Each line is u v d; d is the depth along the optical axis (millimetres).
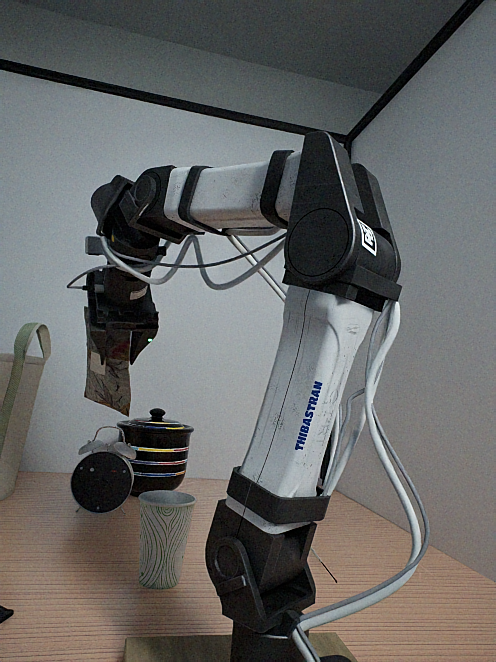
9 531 797
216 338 1395
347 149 1522
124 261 576
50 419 1276
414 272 1088
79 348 1308
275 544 374
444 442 922
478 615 643
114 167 1372
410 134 1178
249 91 2100
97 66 1954
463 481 860
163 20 1919
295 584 426
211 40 2003
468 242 919
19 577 630
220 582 386
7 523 835
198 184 495
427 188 1077
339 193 362
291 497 381
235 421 1386
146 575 631
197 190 495
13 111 1324
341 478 1333
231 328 1407
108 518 910
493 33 923
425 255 1054
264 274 573
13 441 980
